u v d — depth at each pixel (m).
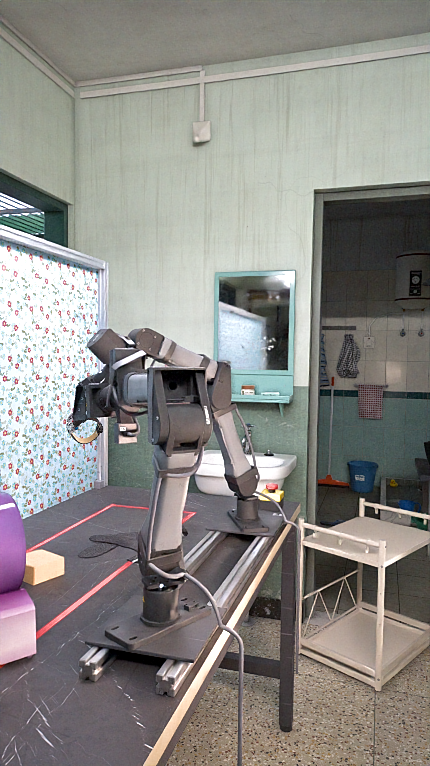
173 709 0.808
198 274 2.829
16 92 2.518
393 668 2.327
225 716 2.044
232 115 2.741
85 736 0.750
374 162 2.569
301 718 2.041
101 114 2.934
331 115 2.612
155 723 0.777
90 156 2.963
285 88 2.665
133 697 0.835
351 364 5.581
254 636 2.622
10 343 1.638
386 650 2.475
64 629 1.036
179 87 2.809
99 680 0.877
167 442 0.859
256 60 2.697
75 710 0.804
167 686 0.837
